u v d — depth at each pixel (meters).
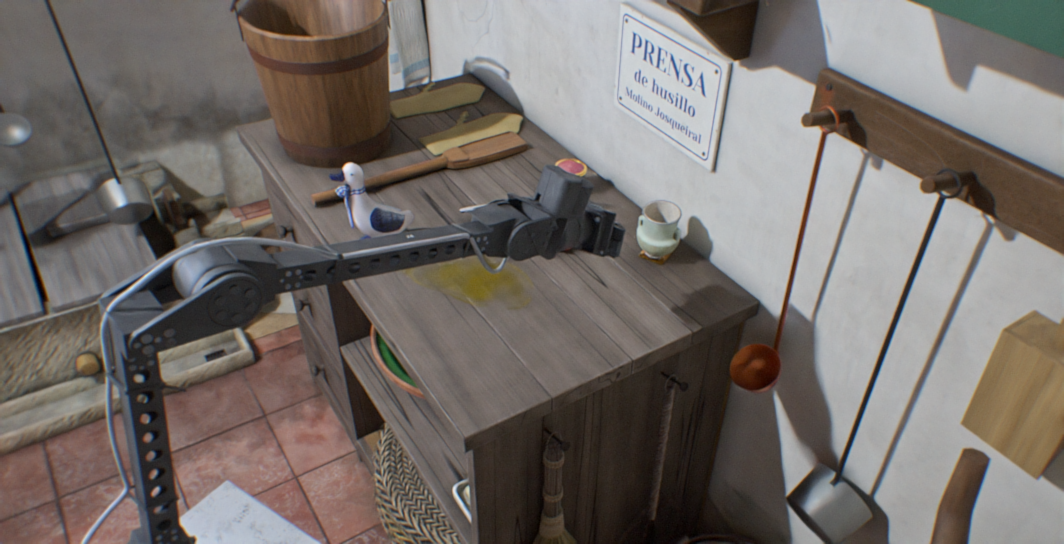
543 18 1.800
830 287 1.336
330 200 1.673
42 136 2.615
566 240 1.160
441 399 1.278
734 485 1.778
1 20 2.403
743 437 1.688
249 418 2.295
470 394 1.288
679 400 1.570
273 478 2.146
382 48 1.700
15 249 2.386
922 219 1.147
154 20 2.606
